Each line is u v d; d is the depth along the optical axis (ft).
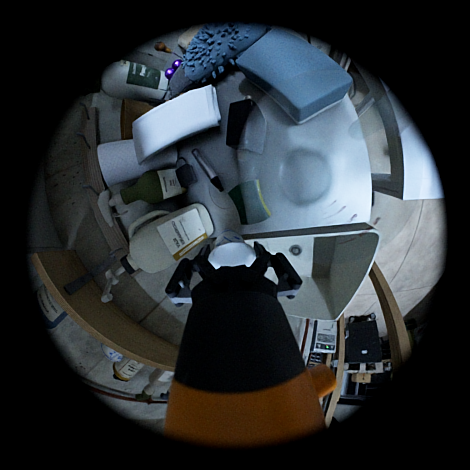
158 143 0.417
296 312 1.444
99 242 0.487
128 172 0.508
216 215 0.967
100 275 0.454
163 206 1.033
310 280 1.854
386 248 1.298
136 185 0.551
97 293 0.345
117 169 0.403
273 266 0.420
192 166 0.798
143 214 0.901
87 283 0.281
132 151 0.428
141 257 0.515
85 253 0.351
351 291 0.675
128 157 0.426
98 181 0.403
